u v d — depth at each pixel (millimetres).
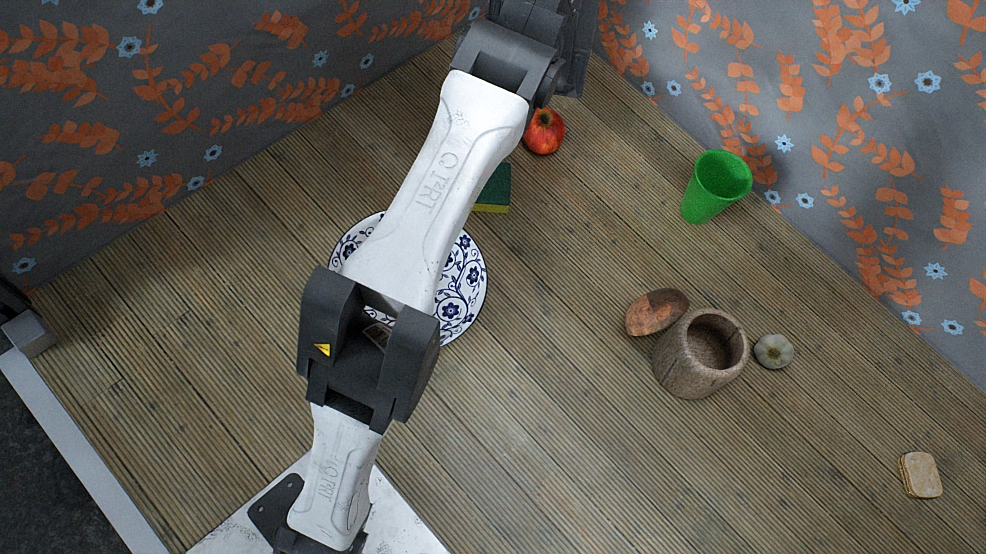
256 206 974
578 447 890
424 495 842
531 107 533
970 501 926
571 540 841
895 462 935
